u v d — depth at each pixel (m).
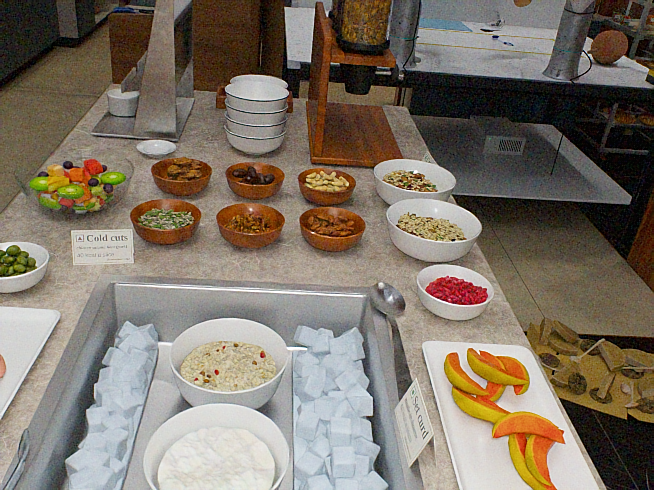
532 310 2.754
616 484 1.966
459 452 0.794
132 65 3.355
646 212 3.074
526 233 3.389
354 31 1.438
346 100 5.152
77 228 1.185
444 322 1.037
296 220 1.296
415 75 2.783
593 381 2.375
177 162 1.343
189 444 0.845
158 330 1.096
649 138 4.507
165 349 1.098
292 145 1.657
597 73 3.072
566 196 3.259
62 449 0.835
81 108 4.392
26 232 1.156
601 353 2.488
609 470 2.011
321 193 1.316
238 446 0.853
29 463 0.722
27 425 0.772
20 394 0.814
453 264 1.203
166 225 1.149
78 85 4.817
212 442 0.859
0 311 0.937
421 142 1.770
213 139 1.640
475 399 0.830
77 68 5.191
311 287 1.085
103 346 1.020
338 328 1.116
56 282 1.031
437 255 1.144
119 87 1.933
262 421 0.868
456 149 3.708
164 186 1.302
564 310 2.778
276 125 1.518
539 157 3.722
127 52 3.322
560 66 2.880
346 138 1.676
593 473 0.791
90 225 1.200
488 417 0.802
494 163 3.569
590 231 3.483
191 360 0.991
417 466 0.770
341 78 2.815
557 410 0.861
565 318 2.725
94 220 1.217
